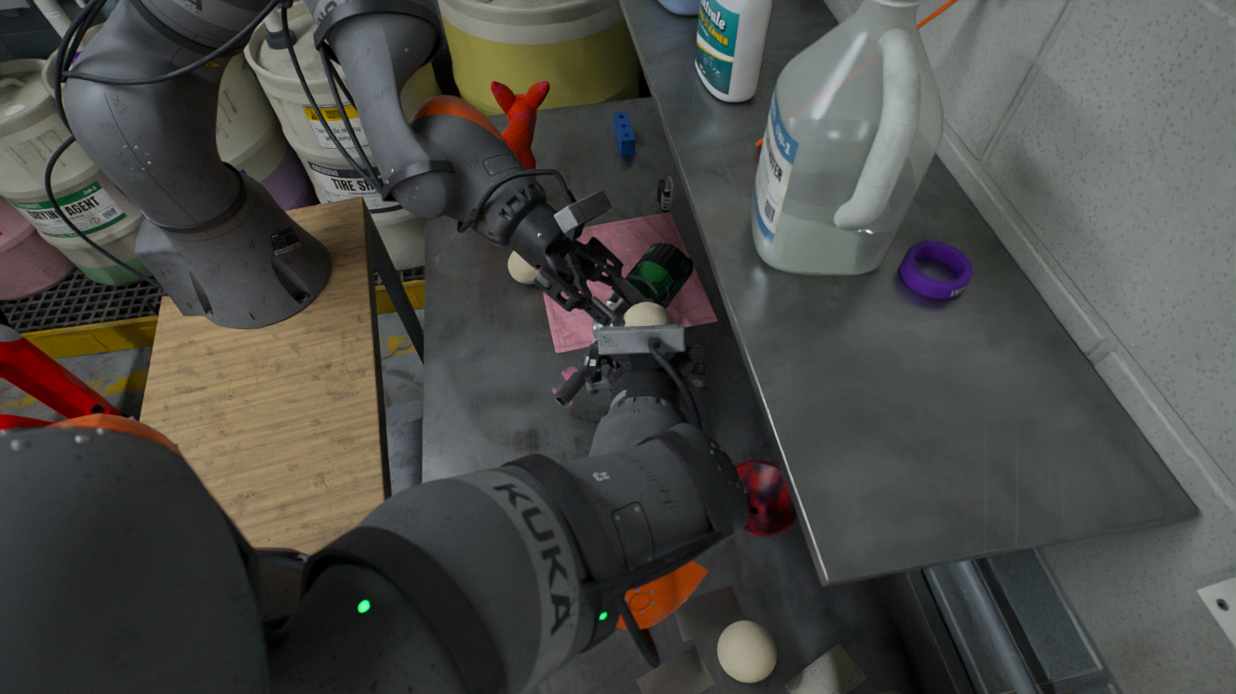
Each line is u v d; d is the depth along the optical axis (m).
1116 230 0.450
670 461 0.456
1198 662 0.437
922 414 0.461
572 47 1.652
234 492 0.928
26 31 1.969
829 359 0.490
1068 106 0.475
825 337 0.503
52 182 1.862
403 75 0.724
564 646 0.355
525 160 1.258
